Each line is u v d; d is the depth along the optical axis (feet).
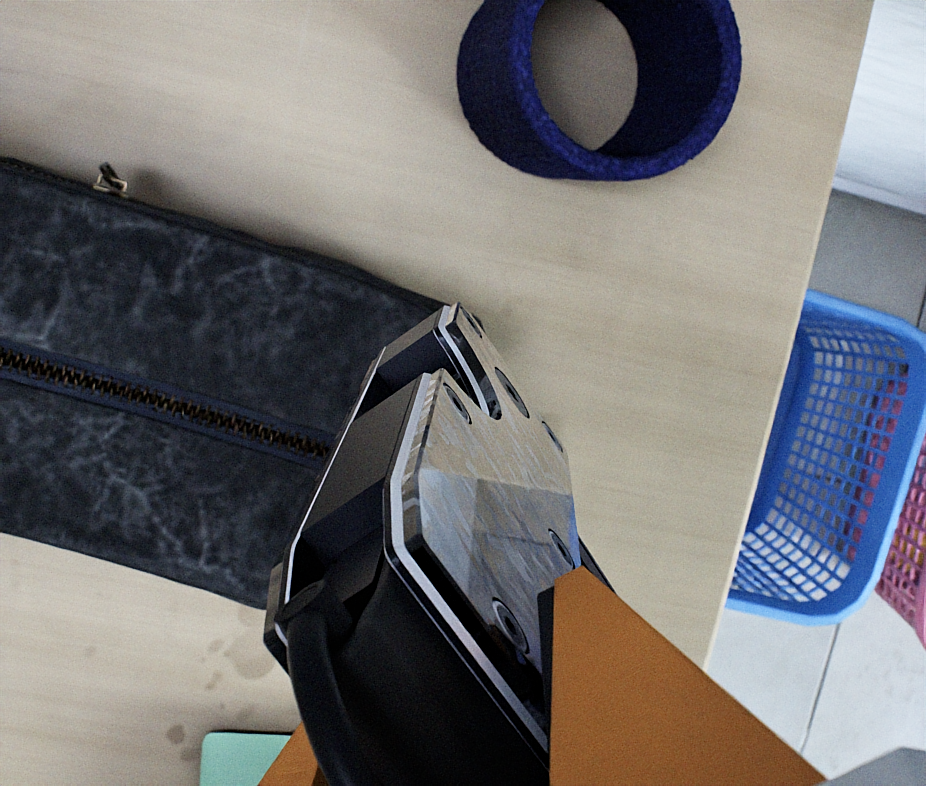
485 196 1.462
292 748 0.343
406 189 1.443
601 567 1.558
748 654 4.779
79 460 1.131
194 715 1.485
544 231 1.482
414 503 0.327
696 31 1.276
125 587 1.447
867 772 0.195
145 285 1.134
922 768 0.191
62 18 1.342
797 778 0.219
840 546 4.788
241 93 1.392
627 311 1.516
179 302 1.145
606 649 0.297
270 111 1.401
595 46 1.461
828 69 1.521
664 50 1.369
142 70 1.367
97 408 1.137
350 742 0.257
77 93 1.357
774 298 1.551
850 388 4.317
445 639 0.315
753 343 1.554
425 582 0.312
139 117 1.374
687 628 1.593
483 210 1.464
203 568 1.170
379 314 1.162
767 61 1.505
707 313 1.536
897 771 0.191
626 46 1.469
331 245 1.436
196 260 1.145
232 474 1.160
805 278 1.557
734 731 0.241
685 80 1.318
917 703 4.968
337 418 1.167
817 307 3.893
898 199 4.255
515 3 1.185
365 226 1.440
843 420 4.313
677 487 1.562
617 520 1.553
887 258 4.652
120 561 1.172
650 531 1.564
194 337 1.146
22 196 1.103
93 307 1.117
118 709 1.466
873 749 4.959
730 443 1.567
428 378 0.454
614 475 1.543
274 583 0.341
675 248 1.516
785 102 1.517
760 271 1.542
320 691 0.263
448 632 0.314
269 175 1.411
